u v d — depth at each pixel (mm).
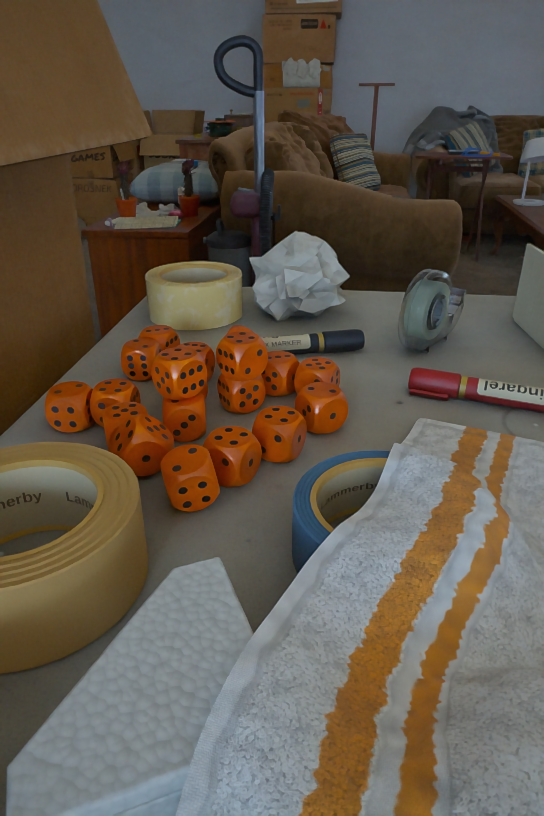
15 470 312
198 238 2350
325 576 249
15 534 328
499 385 462
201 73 4916
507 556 270
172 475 334
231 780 165
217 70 1683
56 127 438
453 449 402
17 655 247
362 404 473
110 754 175
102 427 441
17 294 562
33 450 323
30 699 241
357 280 2307
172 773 170
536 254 587
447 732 185
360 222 2106
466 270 3675
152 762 173
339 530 273
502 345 585
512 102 4729
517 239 4477
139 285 2310
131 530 273
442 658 232
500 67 4630
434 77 4718
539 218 3137
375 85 4519
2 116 375
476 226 4235
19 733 228
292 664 202
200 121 4884
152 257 2250
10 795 165
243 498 362
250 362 436
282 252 630
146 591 294
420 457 326
